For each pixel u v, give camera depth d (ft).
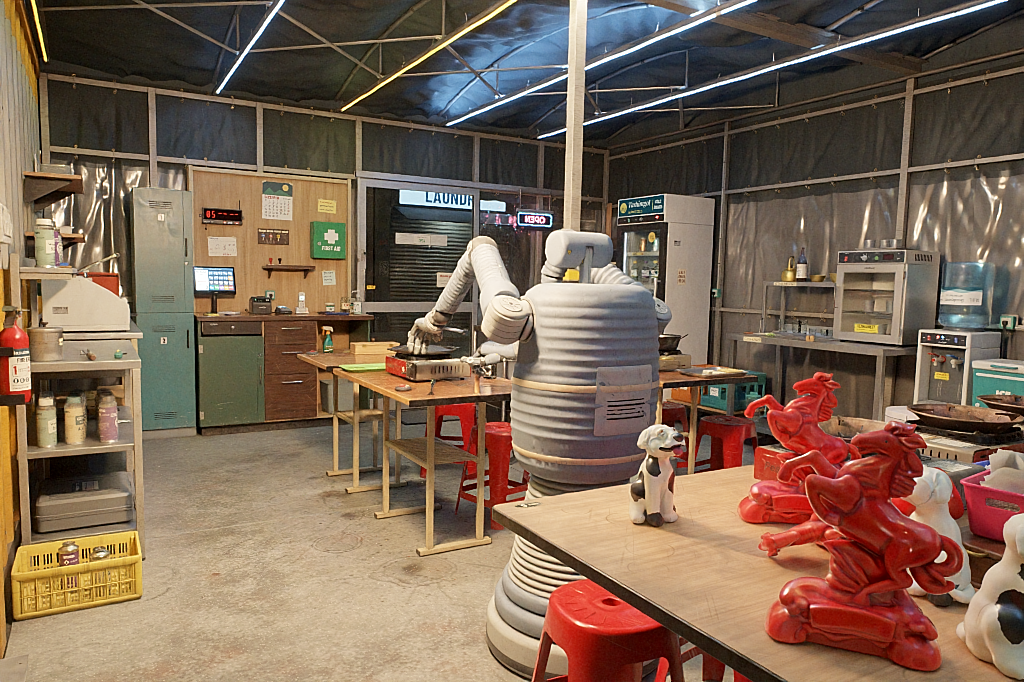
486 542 10.837
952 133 15.042
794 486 4.519
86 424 10.392
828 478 2.946
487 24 15.034
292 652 7.633
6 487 9.047
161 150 18.142
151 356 16.950
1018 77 13.906
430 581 9.497
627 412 7.106
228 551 10.365
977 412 6.662
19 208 11.839
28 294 12.792
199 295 18.661
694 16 12.429
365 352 14.429
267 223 19.337
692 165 21.525
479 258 7.986
